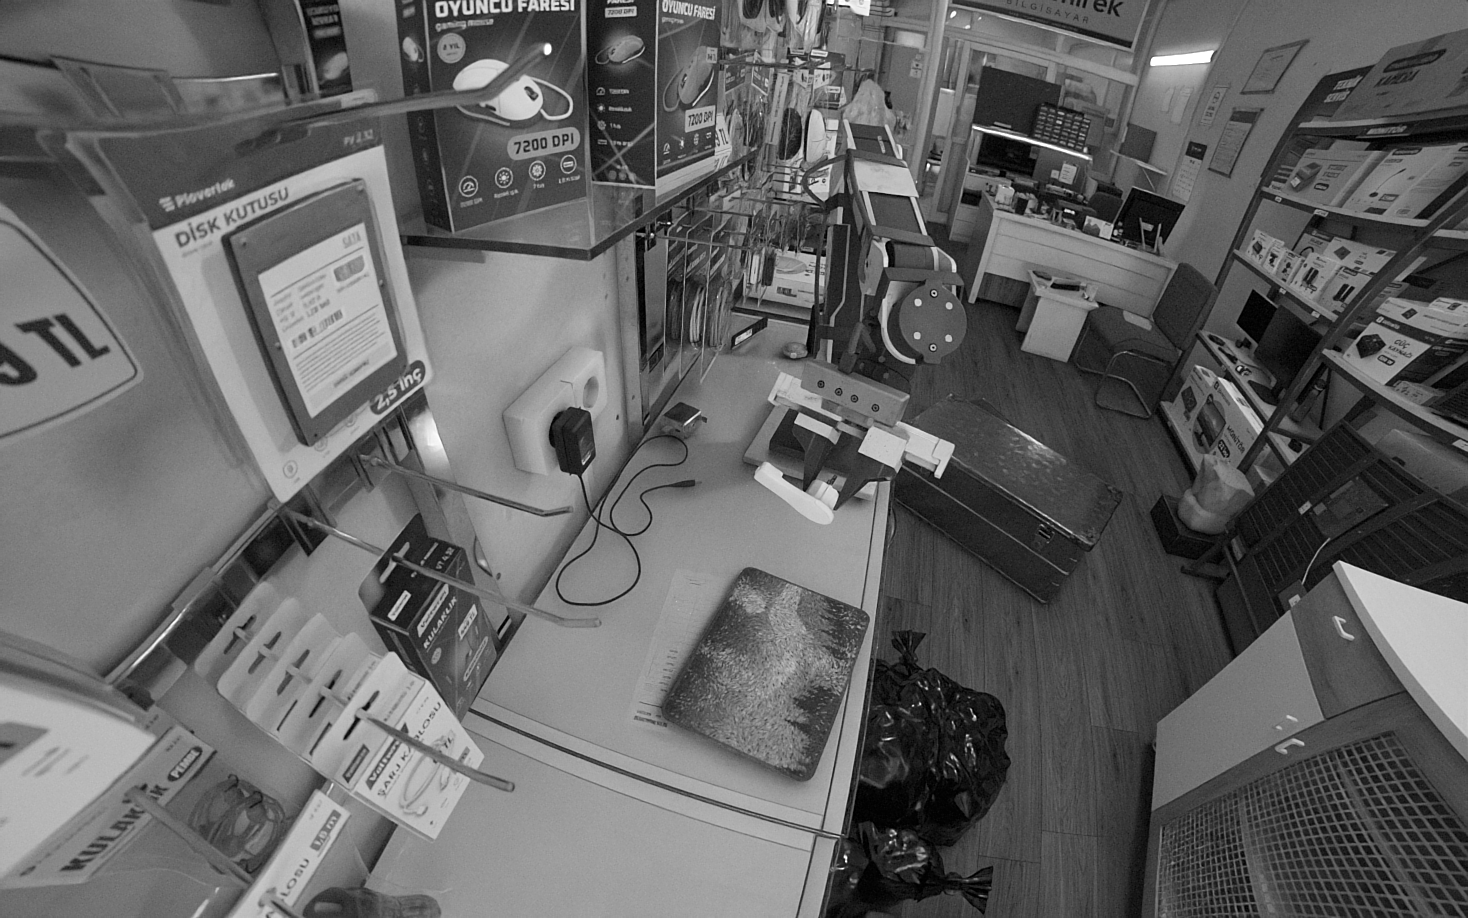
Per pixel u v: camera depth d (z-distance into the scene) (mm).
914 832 1002
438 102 127
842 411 498
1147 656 1648
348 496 362
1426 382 1271
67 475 168
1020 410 2793
